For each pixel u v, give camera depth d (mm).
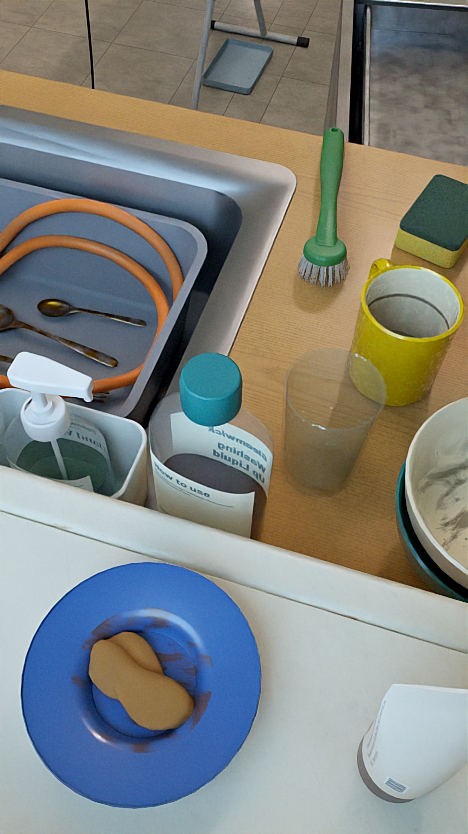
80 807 333
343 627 381
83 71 2517
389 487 620
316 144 869
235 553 402
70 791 337
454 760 278
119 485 608
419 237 749
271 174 833
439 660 372
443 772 285
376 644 376
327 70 2547
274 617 383
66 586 390
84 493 421
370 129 1515
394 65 1644
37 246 893
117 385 838
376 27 1721
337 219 799
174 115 895
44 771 341
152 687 345
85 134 867
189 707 343
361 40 1651
